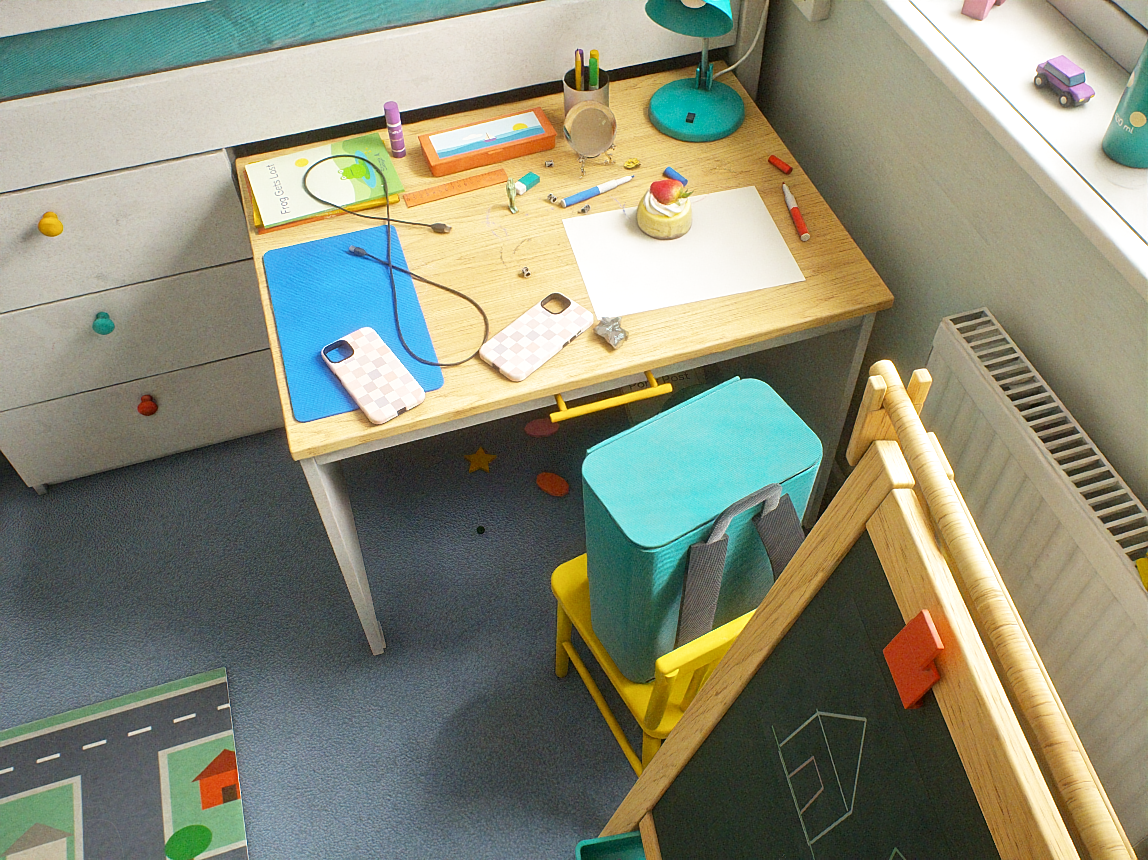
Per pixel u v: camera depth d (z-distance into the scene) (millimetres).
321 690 1797
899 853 726
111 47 1447
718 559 1212
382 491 2051
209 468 2092
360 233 1526
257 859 1626
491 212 1555
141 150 1556
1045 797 602
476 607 1890
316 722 1762
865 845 767
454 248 1508
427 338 1395
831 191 1704
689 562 1192
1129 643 1103
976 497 1325
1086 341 1198
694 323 1408
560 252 1499
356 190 1564
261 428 2082
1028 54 1279
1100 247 1091
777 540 1251
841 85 1587
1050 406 1208
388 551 1966
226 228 1705
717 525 1156
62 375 1827
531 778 1697
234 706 1782
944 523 656
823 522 820
